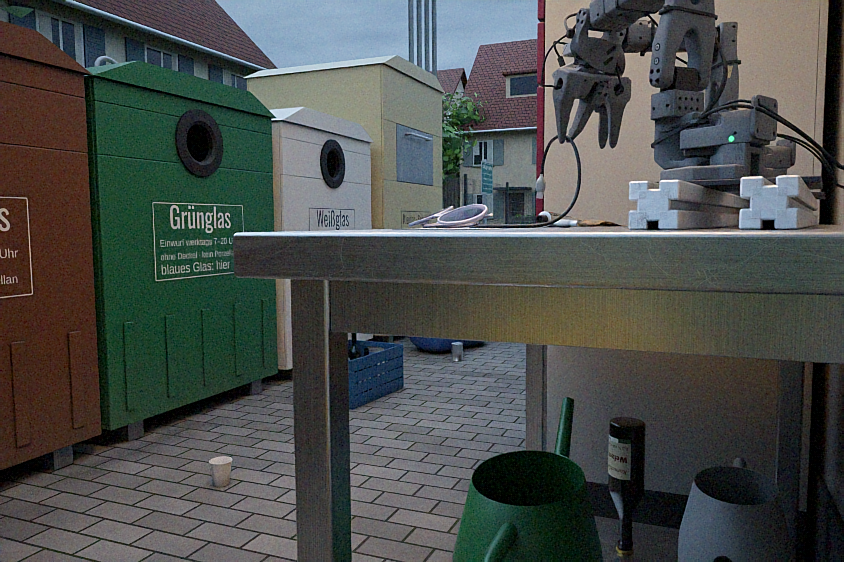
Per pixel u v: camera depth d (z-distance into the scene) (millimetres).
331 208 4113
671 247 445
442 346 4484
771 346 462
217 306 3164
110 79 2560
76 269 2453
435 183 5581
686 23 711
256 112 3359
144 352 2764
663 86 725
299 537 625
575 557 827
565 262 473
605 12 812
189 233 2981
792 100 1337
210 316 3122
